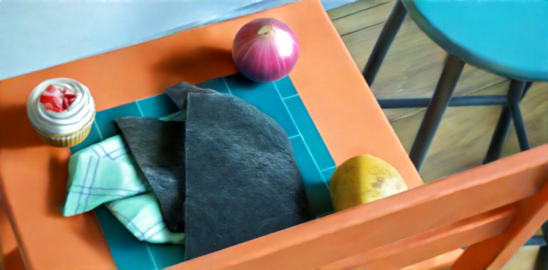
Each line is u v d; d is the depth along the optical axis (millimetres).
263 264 883
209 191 1202
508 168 926
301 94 1316
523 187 969
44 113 1216
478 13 1423
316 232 879
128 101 1289
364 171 1182
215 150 1220
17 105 1272
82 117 1222
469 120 2150
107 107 1282
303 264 919
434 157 2098
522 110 2174
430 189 908
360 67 2193
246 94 1306
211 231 1184
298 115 1297
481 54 1385
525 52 1394
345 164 1203
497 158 2058
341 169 1201
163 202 1198
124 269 1175
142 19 2051
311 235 877
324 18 1379
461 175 918
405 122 2134
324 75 1333
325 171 1261
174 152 1238
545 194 991
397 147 1289
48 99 1217
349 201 1176
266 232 1182
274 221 1184
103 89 1294
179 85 1297
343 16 2252
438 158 2098
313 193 1244
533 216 1023
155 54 1327
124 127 1251
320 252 910
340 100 1316
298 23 1371
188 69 1320
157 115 1280
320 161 1267
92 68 1308
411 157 1581
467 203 947
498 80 2207
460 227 1021
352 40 2227
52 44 1996
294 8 1383
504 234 1078
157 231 1189
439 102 1498
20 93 1281
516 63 1383
